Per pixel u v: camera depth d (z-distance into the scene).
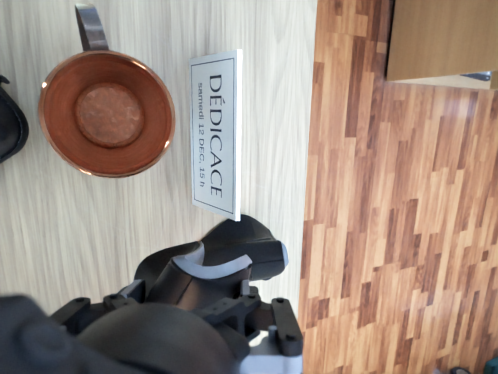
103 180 0.331
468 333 2.156
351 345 1.699
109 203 0.339
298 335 0.159
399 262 1.702
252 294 0.212
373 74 1.355
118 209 0.344
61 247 0.330
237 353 0.147
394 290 1.739
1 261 0.311
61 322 0.170
